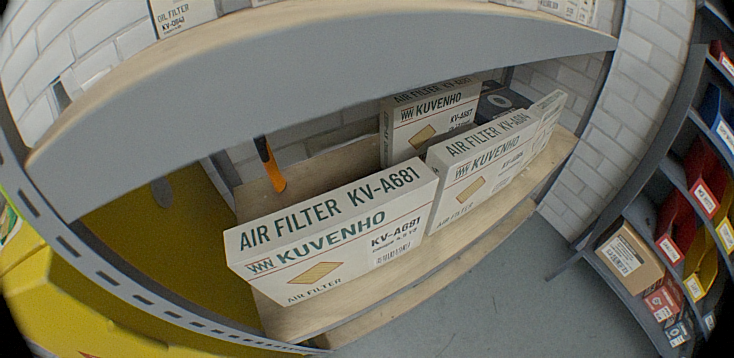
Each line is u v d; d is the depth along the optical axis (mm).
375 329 670
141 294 95
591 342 464
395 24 90
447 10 99
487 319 706
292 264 279
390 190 306
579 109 702
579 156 762
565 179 858
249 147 567
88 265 61
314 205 292
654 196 417
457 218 496
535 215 1049
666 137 279
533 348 558
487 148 361
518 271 838
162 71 56
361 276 412
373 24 85
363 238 319
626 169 547
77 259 54
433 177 319
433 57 110
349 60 91
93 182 54
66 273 54
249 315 386
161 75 56
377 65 98
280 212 284
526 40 141
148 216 217
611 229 527
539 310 676
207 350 191
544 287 749
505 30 124
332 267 335
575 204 825
